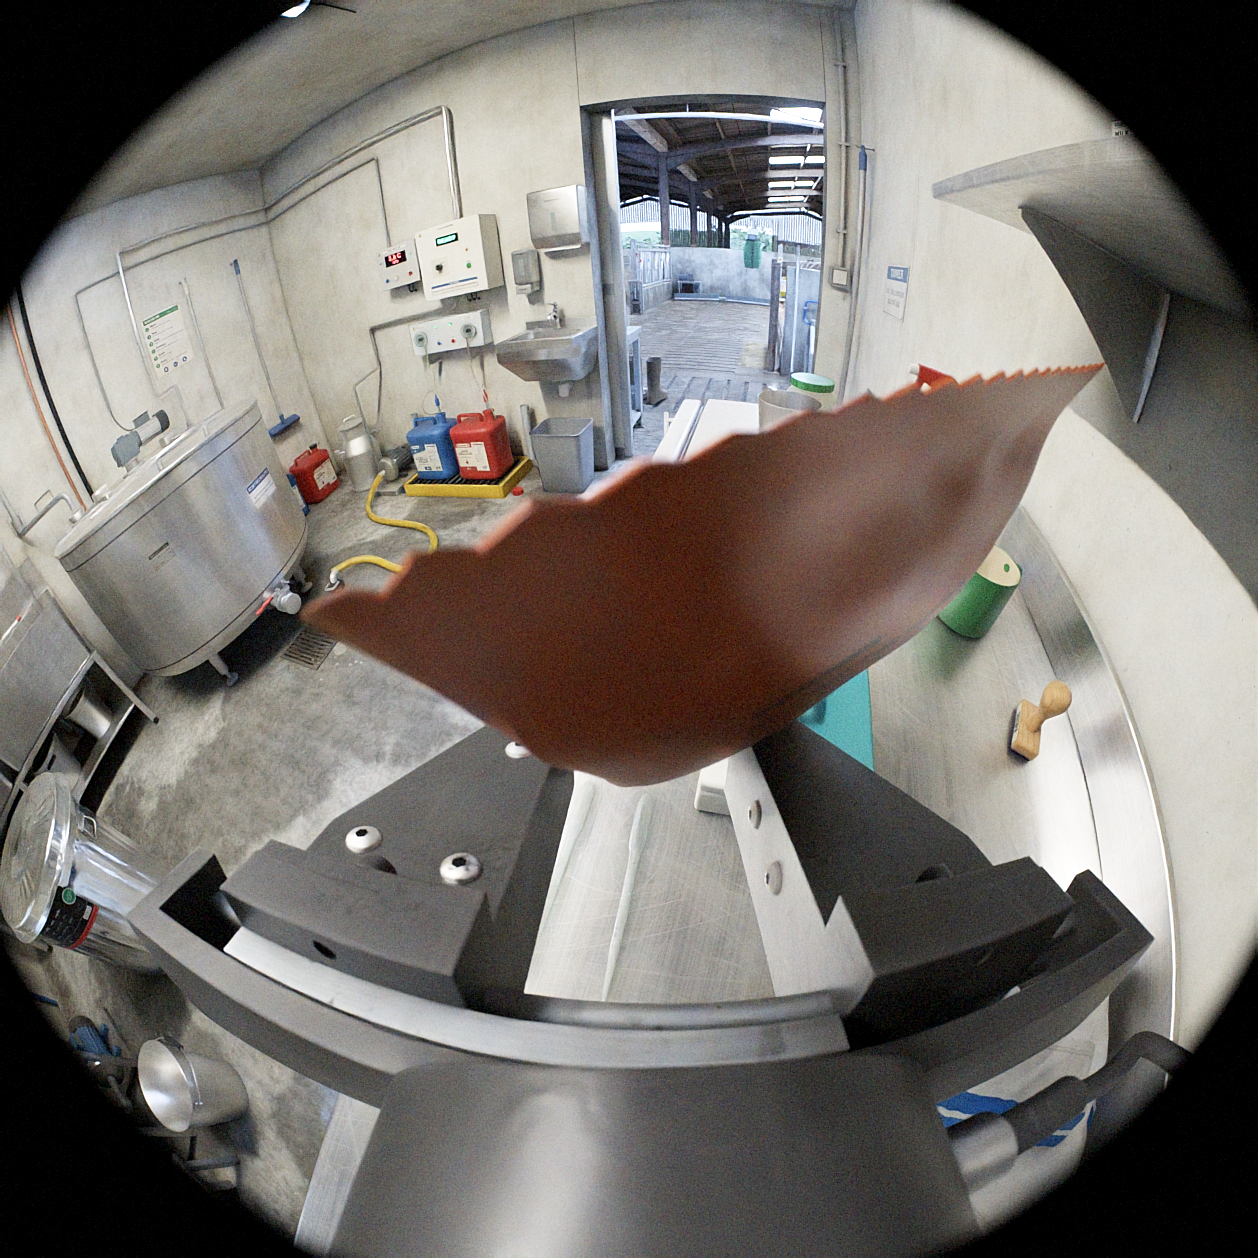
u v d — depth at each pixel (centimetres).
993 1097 10.9
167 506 97.7
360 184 138.1
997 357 49.3
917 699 36.8
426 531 220.2
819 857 5.9
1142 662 23.0
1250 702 9.2
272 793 121.4
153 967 54.7
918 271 76.2
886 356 113.1
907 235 77.6
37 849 30.1
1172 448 17.4
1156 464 20.1
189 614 119.4
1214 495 13.0
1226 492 11.5
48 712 74.4
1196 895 9.4
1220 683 12.8
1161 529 20.5
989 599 36.9
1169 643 19.5
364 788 125.5
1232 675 11.5
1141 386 19.4
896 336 101.3
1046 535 41.3
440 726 142.3
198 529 112.7
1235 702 10.8
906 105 46.7
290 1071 56.7
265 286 177.0
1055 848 24.2
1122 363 19.4
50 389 62.7
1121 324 16.9
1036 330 36.5
